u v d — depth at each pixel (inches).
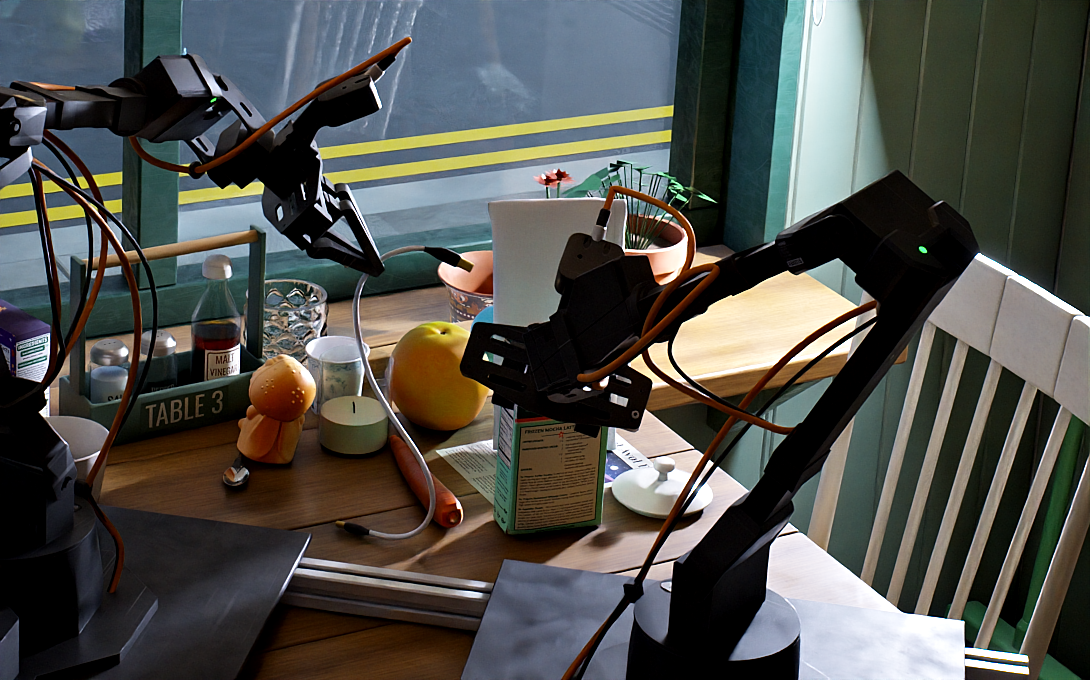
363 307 115.46
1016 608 139.03
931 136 126.24
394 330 113.12
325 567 79.40
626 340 69.92
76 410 89.43
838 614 77.93
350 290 116.38
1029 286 95.80
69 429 85.86
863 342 65.62
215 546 79.75
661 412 122.50
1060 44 128.87
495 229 90.27
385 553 82.89
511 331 76.72
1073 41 129.27
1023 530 95.11
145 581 77.35
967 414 132.91
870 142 124.36
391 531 84.39
